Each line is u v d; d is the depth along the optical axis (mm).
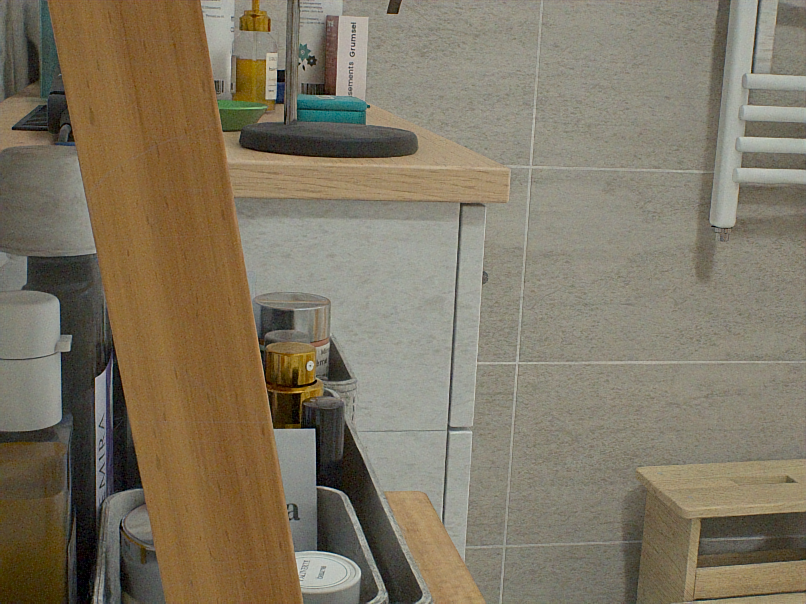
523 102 1860
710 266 1971
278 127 943
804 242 1992
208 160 318
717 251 1968
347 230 893
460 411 940
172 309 323
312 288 897
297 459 495
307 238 889
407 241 902
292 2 935
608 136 1895
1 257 854
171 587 338
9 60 1379
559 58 1855
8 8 1365
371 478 499
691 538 1836
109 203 315
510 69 1845
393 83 1819
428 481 946
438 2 1805
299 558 423
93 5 305
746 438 2050
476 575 2016
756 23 1819
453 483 952
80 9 305
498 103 1853
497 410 1960
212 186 319
